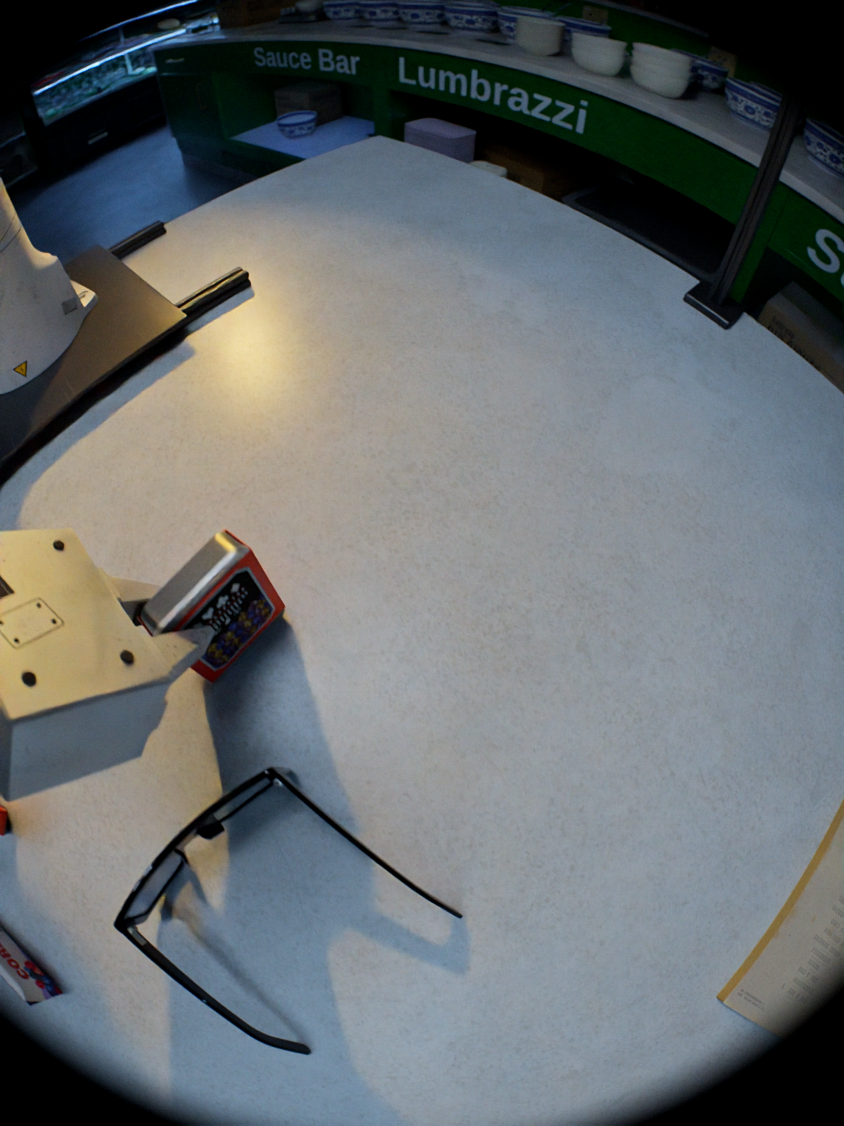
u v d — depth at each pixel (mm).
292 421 428
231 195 621
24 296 377
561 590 364
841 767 295
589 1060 220
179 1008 238
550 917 271
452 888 282
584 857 287
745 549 375
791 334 1005
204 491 401
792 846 275
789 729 313
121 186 2175
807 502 395
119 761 207
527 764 315
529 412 430
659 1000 236
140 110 2485
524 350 462
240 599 297
